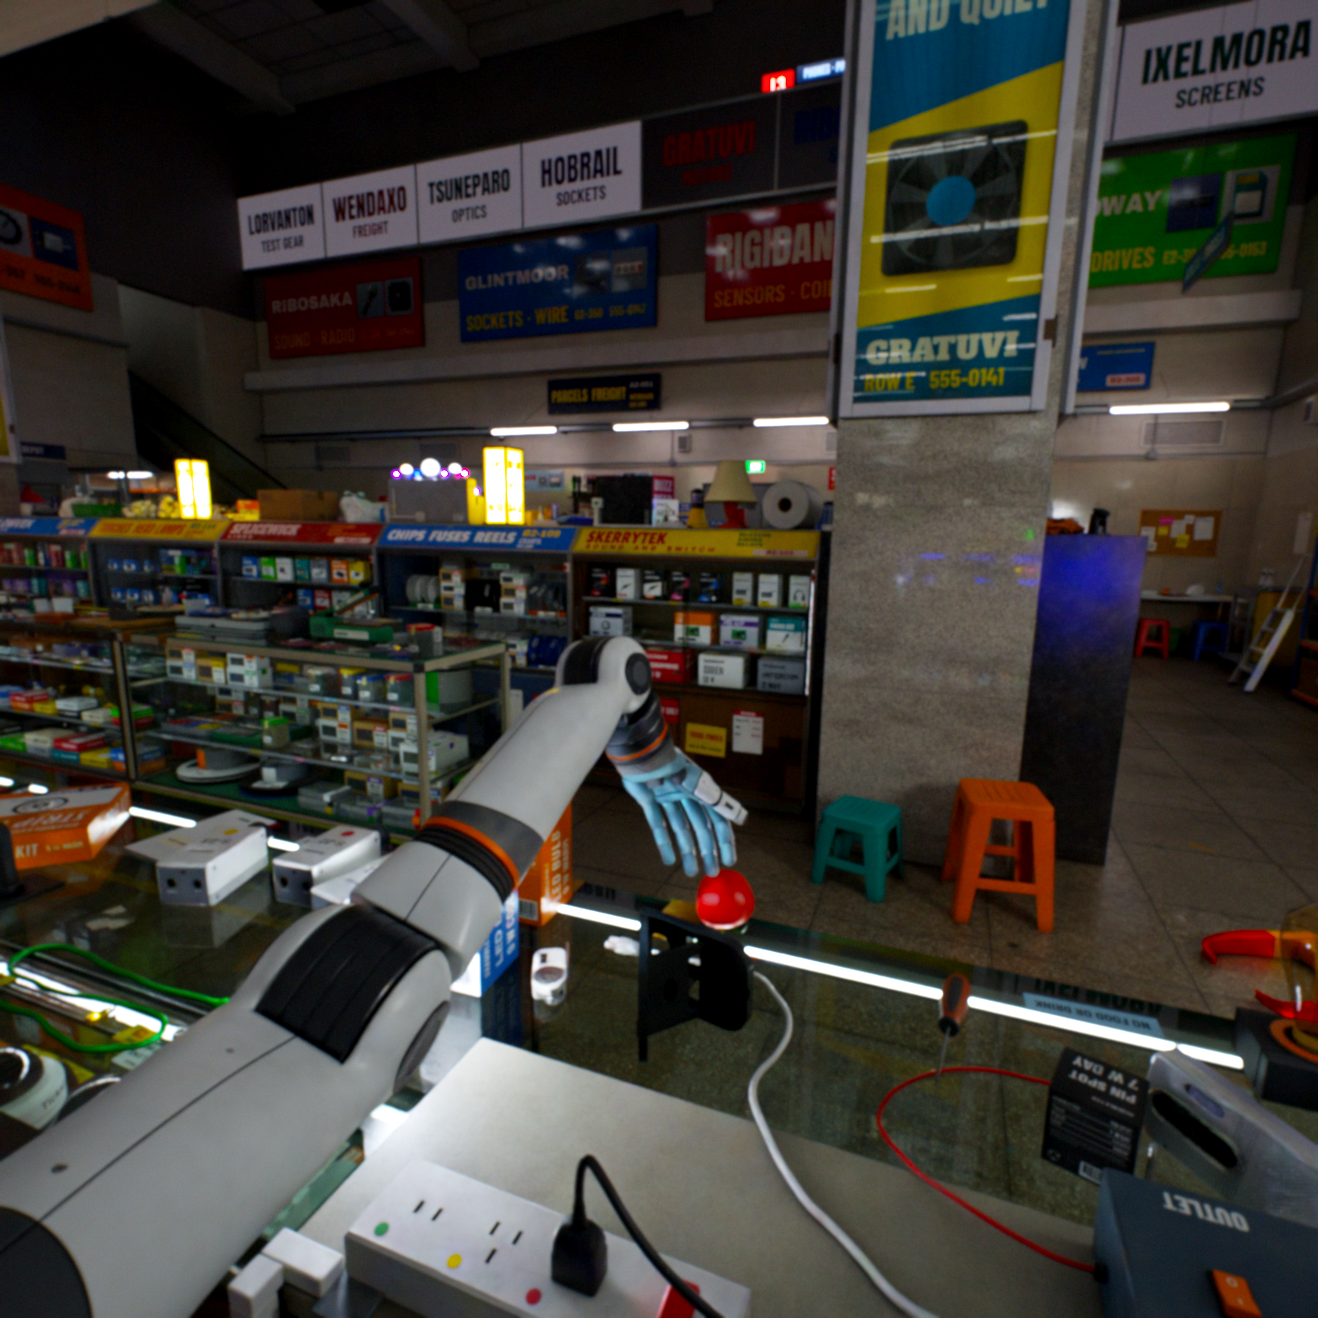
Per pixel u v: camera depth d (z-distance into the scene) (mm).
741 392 10716
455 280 12106
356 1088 337
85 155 10969
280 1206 295
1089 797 3050
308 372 13072
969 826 2568
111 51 11179
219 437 12864
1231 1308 329
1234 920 2652
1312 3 7749
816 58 9655
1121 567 2874
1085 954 2414
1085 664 2975
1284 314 8090
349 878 769
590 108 10838
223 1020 331
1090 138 2503
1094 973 2309
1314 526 7311
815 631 3351
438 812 473
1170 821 3581
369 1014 352
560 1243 360
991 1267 406
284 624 2754
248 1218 273
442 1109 508
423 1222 394
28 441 10590
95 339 11101
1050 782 3095
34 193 10419
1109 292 8920
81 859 906
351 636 2642
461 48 10921
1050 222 2492
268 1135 287
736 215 10273
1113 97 8480
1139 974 2309
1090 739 3013
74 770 3055
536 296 11558
